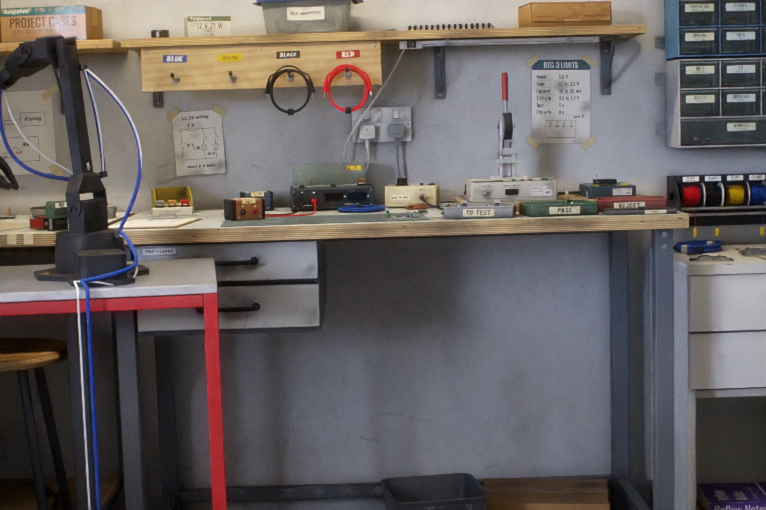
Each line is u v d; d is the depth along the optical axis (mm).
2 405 3468
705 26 3256
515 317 3470
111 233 2492
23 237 2807
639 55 3409
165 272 2540
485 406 3491
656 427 2908
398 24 3390
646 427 3505
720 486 3280
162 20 3379
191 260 2747
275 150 3416
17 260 3432
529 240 3451
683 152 3435
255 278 2857
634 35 3275
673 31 3303
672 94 3337
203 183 3421
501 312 3468
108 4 3372
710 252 3277
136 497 2902
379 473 3504
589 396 3494
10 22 3203
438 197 3275
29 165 3406
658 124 3427
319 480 3503
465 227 2822
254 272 2856
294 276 2858
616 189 3120
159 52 3175
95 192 2567
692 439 3081
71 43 2521
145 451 3487
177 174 3413
